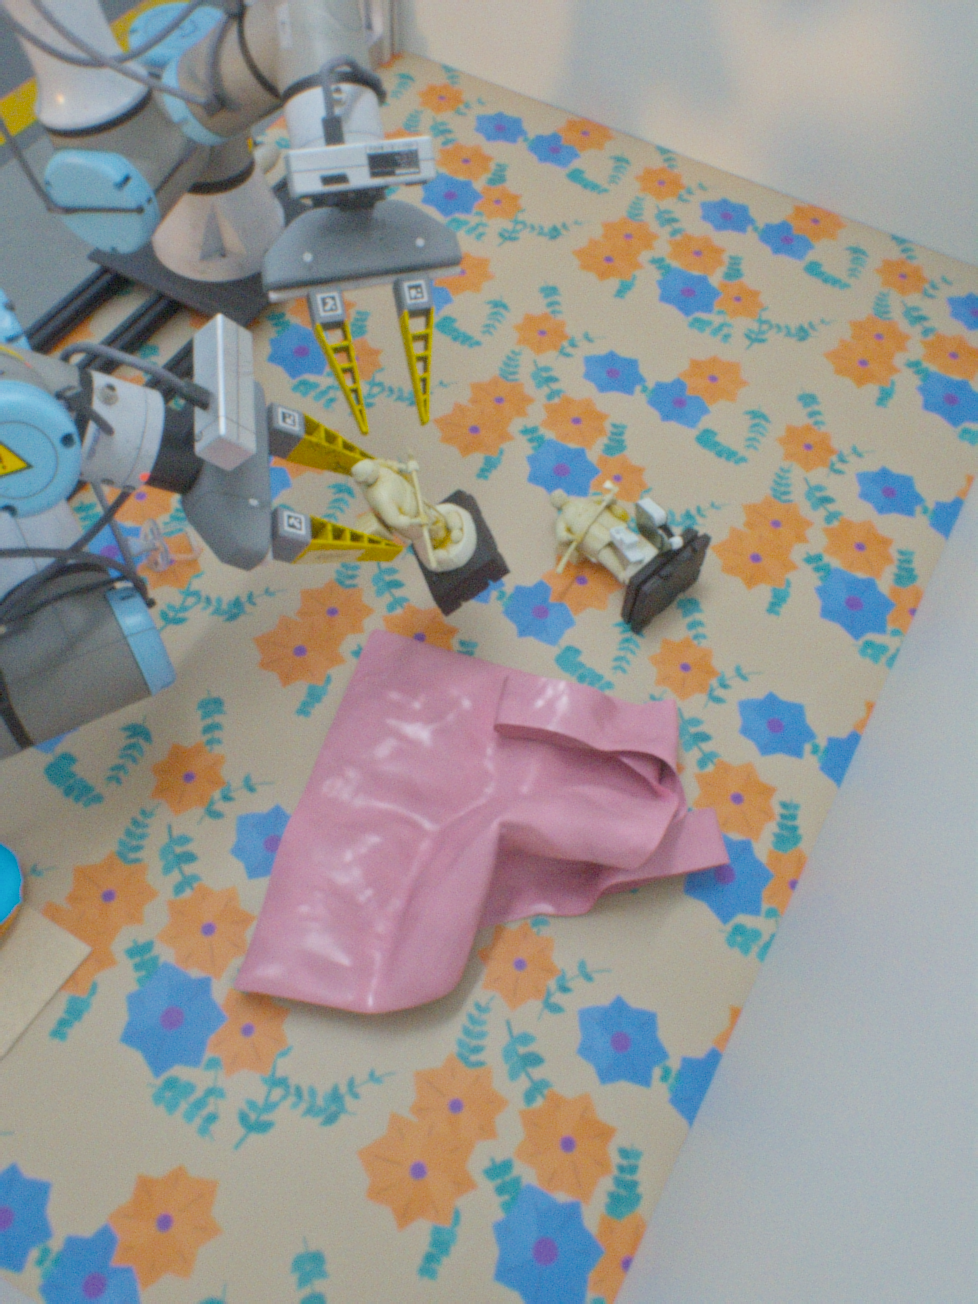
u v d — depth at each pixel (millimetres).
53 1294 659
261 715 866
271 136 1242
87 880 790
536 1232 690
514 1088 734
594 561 937
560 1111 728
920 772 544
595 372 1080
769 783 860
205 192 1018
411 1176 703
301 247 741
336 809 824
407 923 748
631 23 1181
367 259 751
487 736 863
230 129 814
